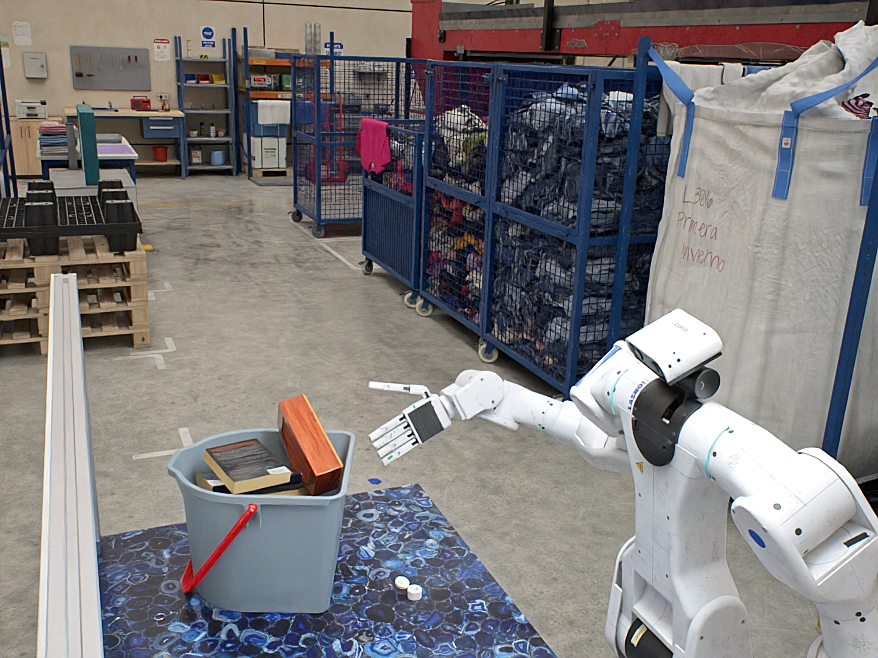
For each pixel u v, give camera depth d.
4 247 5.304
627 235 4.178
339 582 1.770
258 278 7.067
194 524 1.642
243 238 8.506
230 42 11.951
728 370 3.486
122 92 12.006
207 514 1.606
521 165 4.744
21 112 11.220
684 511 1.298
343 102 12.675
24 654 2.672
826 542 1.147
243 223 9.220
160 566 1.801
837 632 1.166
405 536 1.946
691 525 1.321
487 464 4.015
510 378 5.094
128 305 5.238
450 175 5.598
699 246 3.637
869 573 1.123
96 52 11.717
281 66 12.754
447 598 1.732
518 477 3.903
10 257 4.965
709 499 1.304
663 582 1.375
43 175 7.056
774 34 4.698
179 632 1.603
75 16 11.509
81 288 5.111
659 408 1.301
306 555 1.621
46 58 11.519
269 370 5.073
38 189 5.714
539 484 3.846
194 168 12.257
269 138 12.197
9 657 2.657
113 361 5.120
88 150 6.232
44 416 4.344
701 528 1.331
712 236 3.548
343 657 1.553
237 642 1.582
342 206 9.286
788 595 3.116
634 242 4.308
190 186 11.454
